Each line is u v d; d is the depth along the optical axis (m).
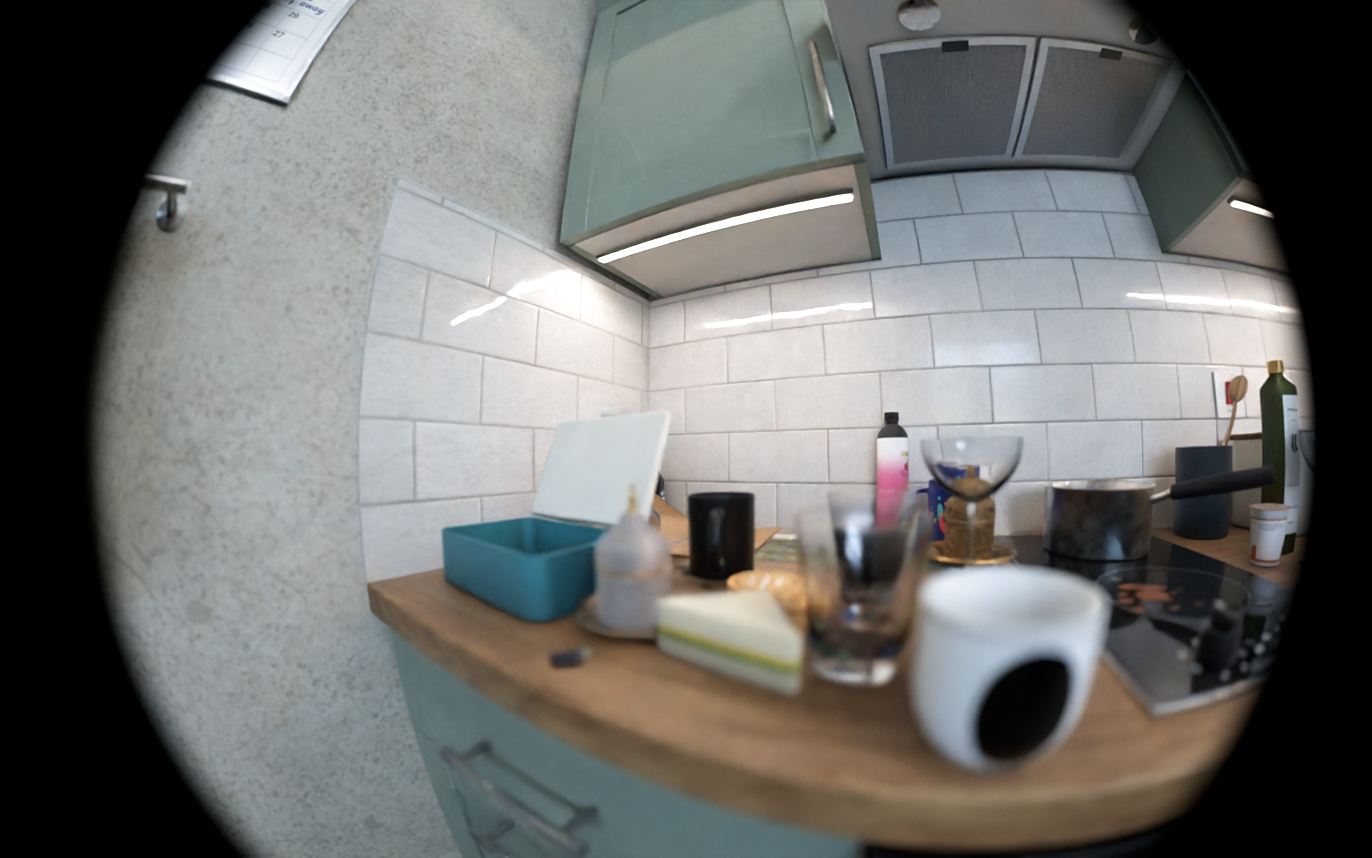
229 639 0.206
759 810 0.149
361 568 0.362
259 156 0.208
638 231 0.605
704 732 0.181
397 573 0.396
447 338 0.468
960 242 0.606
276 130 0.215
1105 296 0.479
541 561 0.316
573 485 0.506
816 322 0.735
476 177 0.489
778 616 0.241
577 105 0.666
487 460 0.528
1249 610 0.112
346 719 0.303
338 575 0.335
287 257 0.274
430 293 0.440
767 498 0.775
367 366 0.371
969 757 0.120
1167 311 0.412
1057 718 0.102
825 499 0.723
